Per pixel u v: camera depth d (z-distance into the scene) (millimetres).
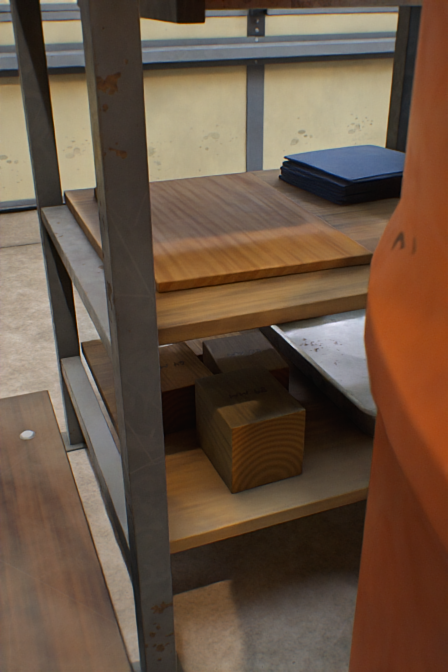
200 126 2433
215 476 796
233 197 905
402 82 1098
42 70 900
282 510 746
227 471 766
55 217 932
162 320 608
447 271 157
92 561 645
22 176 2287
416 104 193
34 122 923
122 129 489
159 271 678
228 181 977
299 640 820
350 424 887
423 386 161
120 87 477
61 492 732
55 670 543
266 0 610
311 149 2627
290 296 652
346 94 2584
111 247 523
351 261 715
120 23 459
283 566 923
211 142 2473
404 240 204
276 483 785
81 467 1113
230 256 713
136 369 576
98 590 614
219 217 830
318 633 828
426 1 184
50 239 998
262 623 842
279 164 2605
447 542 145
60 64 2133
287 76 2472
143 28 2230
